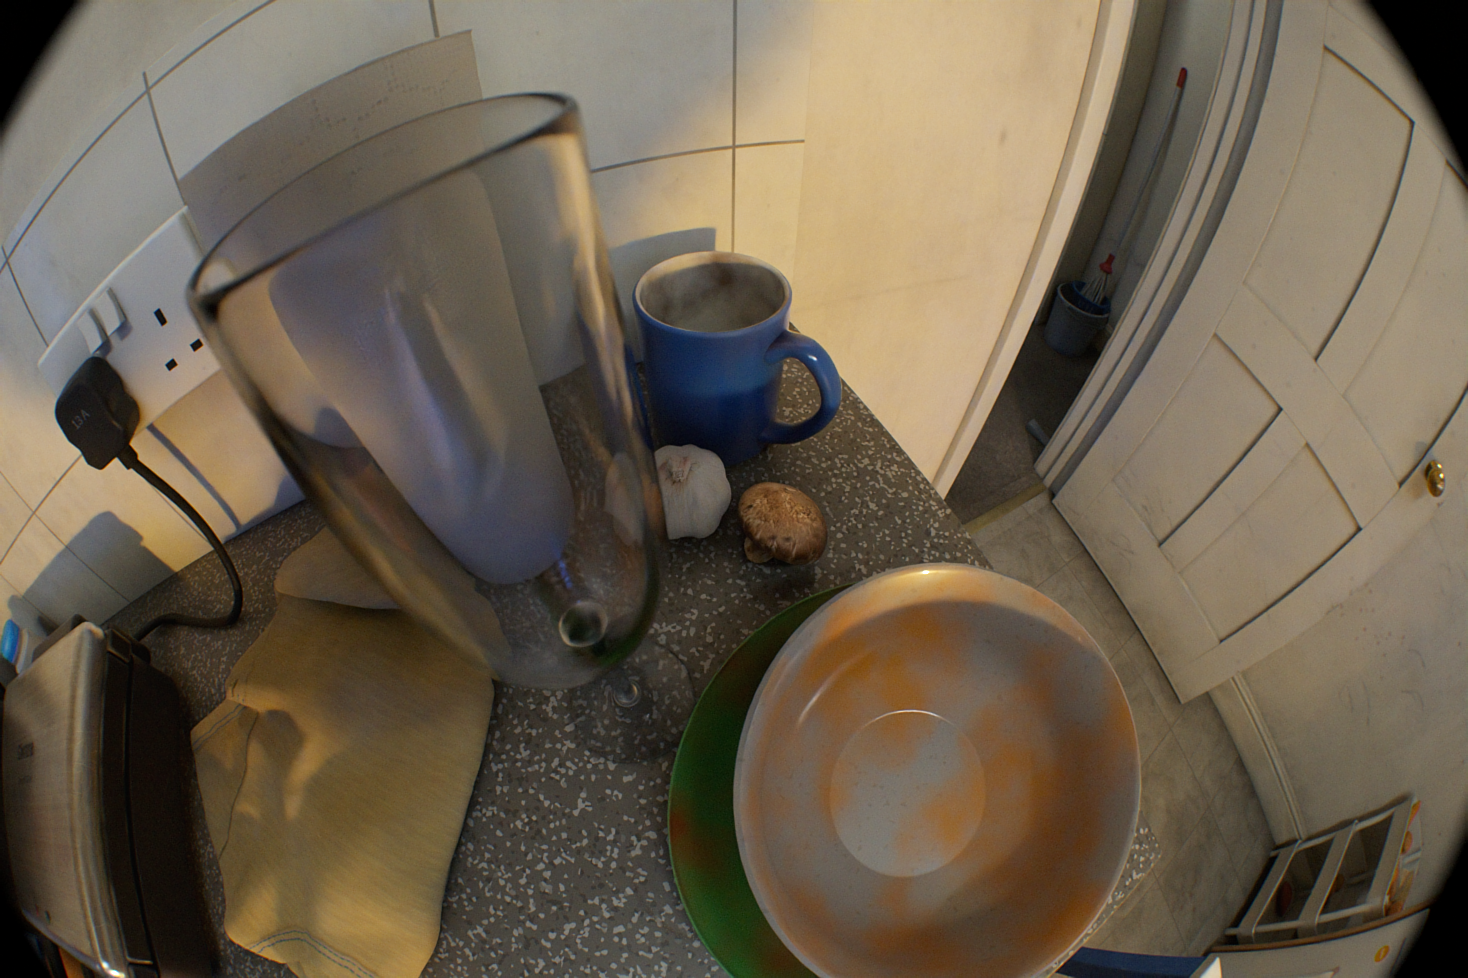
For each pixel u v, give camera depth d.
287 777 0.156
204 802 0.151
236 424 0.211
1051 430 1.574
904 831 0.169
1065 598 1.206
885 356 0.474
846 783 0.182
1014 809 0.163
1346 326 0.352
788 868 0.148
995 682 0.189
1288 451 0.579
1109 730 0.140
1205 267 0.656
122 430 0.119
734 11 0.180
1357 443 0.389
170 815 0.123
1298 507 0.579
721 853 0.169
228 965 0.096
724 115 0.229
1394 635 0.333
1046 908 0.116
